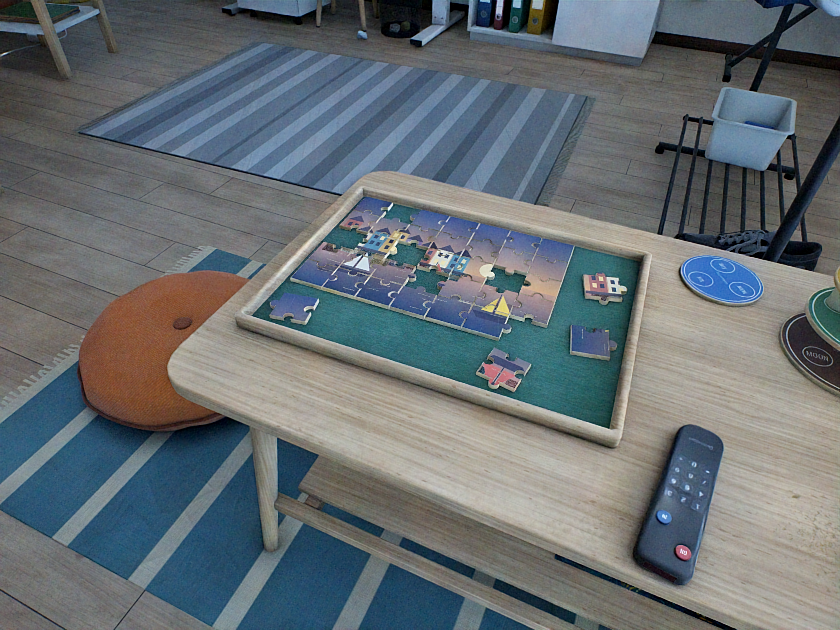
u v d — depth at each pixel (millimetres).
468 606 894
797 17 2530
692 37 2979
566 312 713
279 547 957
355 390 620
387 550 805
